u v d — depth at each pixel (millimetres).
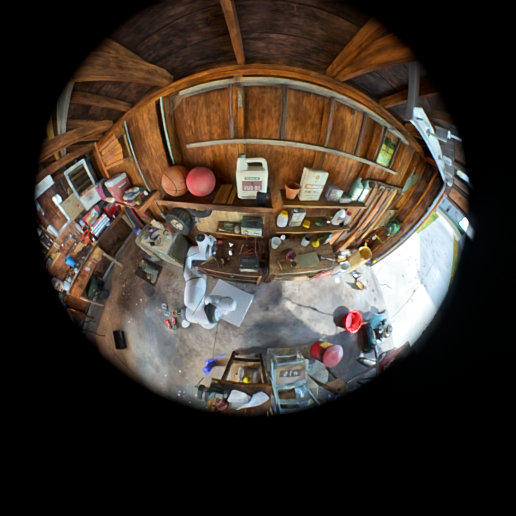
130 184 865
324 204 688
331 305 941
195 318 272
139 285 977
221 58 323
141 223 1373
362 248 1205
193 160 832
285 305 1115
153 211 1388
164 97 420
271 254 1129
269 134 679
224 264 1041
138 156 691
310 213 1116
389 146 477
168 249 1098
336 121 534
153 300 878
